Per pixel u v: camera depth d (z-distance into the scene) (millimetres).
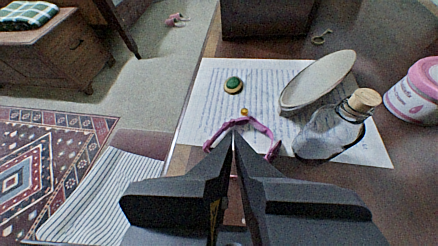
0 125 1279
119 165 512
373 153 180
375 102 101
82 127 1191
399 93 194
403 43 276
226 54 305
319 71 216
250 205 72
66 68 1174
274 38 318
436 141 182
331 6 365
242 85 256
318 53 282
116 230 405
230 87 245
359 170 173
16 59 1132
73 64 1219
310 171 177
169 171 192
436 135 186
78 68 1258
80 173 994
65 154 1078
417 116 186
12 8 1085
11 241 827
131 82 1423
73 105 1333
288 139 199
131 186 51
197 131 217
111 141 588
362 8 348
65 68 1167
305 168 180
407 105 188
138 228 56
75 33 1215
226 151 92
